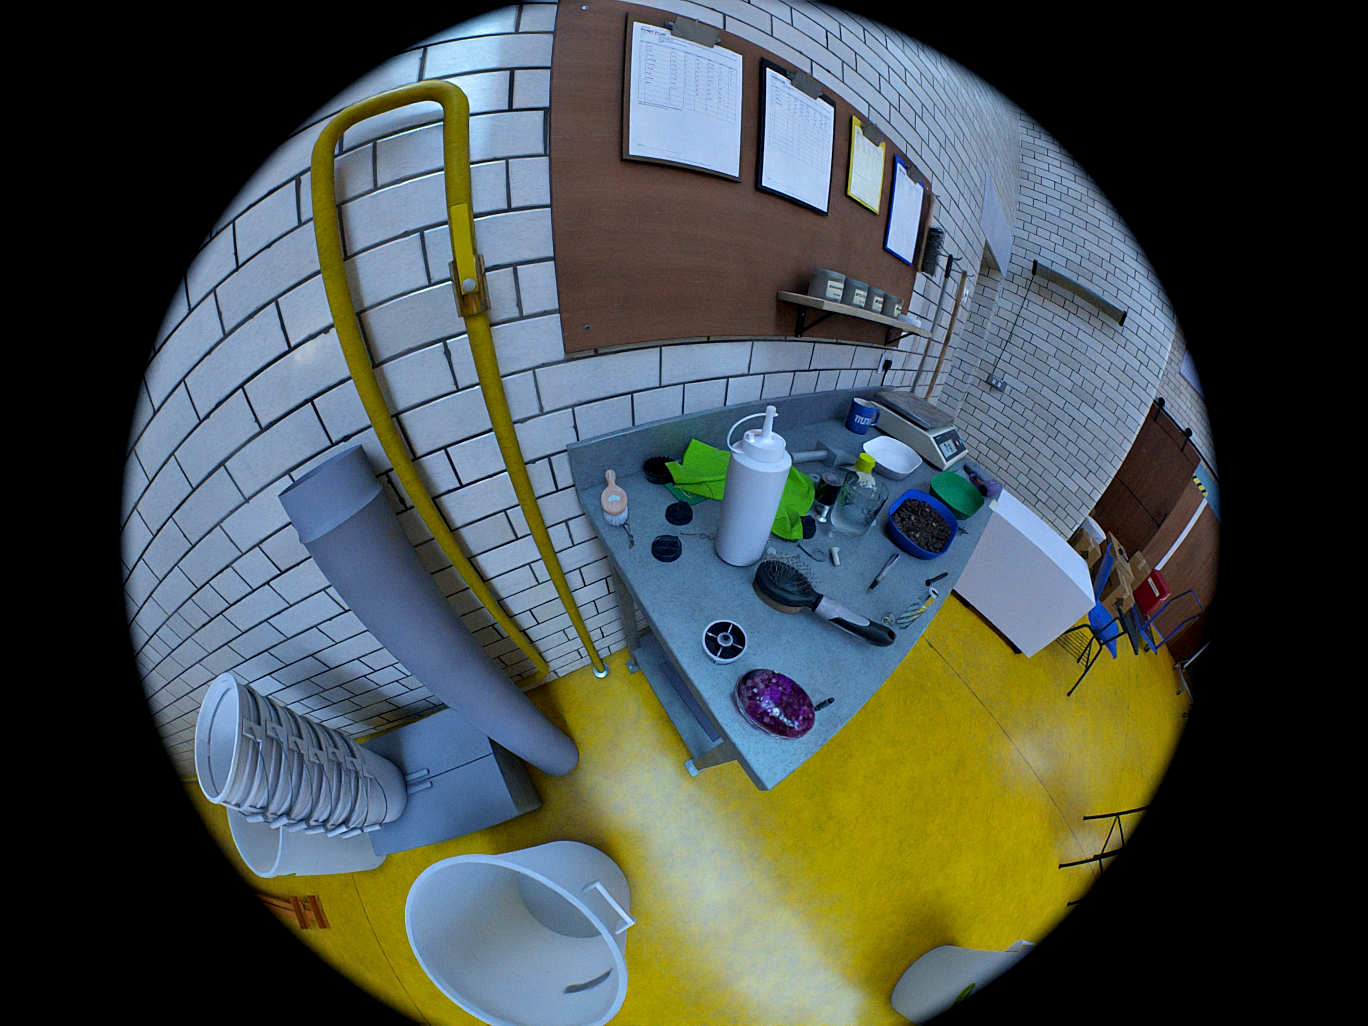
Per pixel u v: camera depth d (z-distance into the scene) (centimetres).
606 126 20.0
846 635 39.1
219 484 16.5
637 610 113.4
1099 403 77.7
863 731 99.6
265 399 18.8
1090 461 100.0
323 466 30.9
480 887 41.6
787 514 56.2
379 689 66.4
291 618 37.8
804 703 28.9
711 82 15.8
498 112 12.8
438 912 24.7
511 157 19.6
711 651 37.8
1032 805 48.5
